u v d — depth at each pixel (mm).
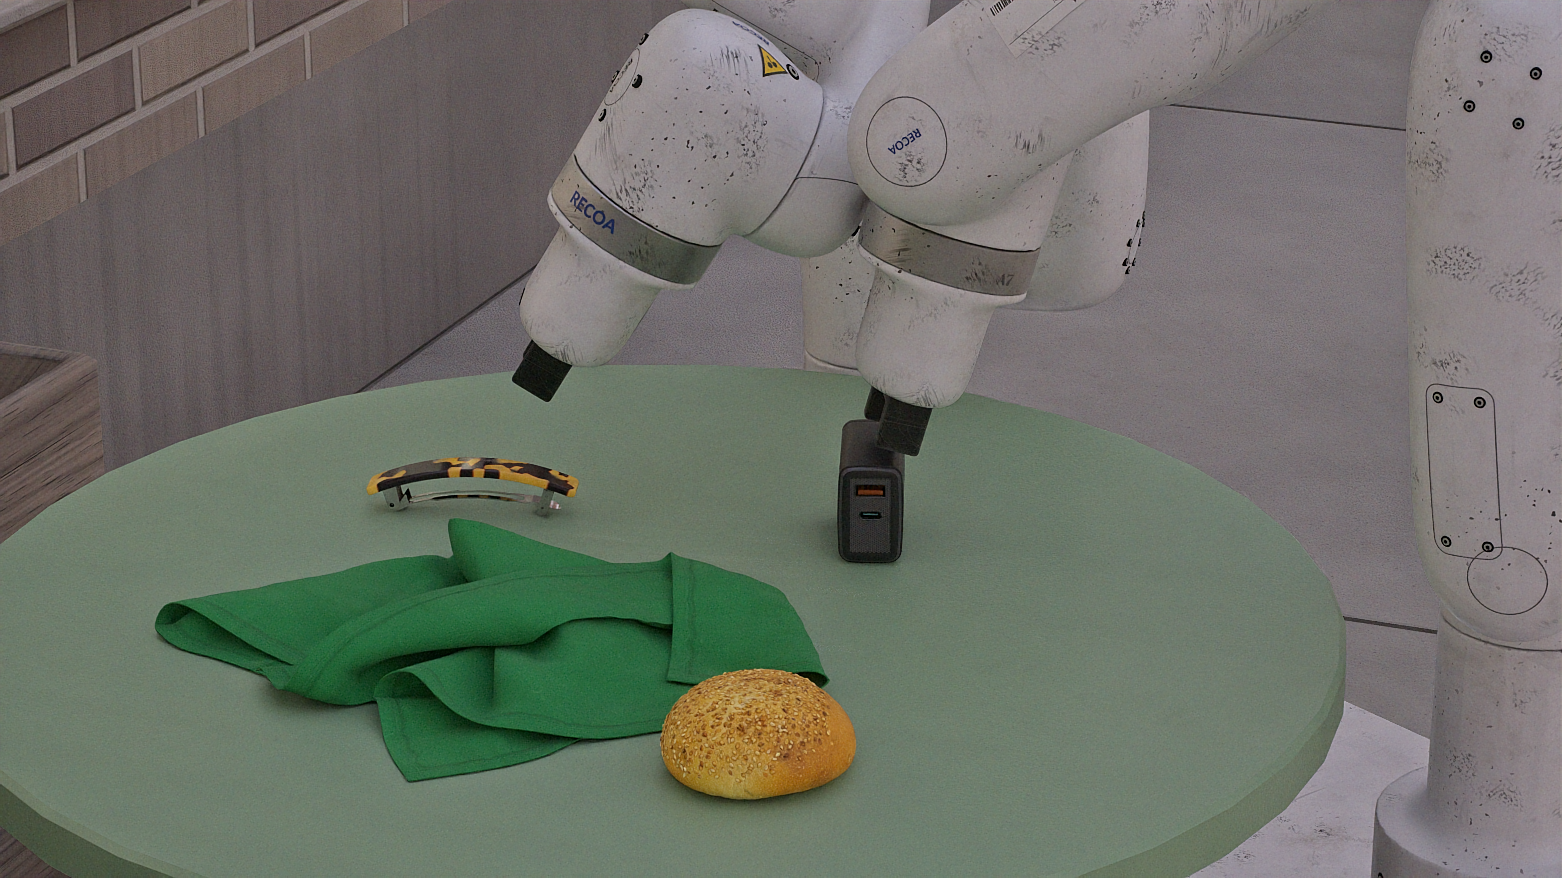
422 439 1846
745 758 1475
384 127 3939
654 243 1674
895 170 1594
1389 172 4661
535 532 1739
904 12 1713
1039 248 1673
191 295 3611
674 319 4166
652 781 1505
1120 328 4139
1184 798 1491
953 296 1647
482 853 1448
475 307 4202
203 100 3583
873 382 1674
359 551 1719
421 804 1486
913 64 1587
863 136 1601
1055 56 1556
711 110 1651
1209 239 4421
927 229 1644
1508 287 1480
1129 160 1882
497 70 4173
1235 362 4041
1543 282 1478
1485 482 1512
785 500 1775
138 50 3461
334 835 1462
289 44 3725
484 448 1836
